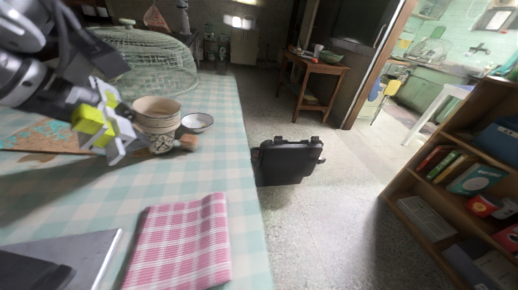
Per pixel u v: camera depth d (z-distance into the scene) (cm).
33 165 29.7
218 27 391.2
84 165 31.3
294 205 115.4
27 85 17.7
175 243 22.9
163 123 30.4
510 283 77.3
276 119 210.7
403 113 296.7
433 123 280.0
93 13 194.8
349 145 187.1
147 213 25.4
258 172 107.5
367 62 169.7
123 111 30.1
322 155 165.2
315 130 202.9
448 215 111.5
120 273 20.0
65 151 32.6
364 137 206.8
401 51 354.1
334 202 122.3
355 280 85.5
